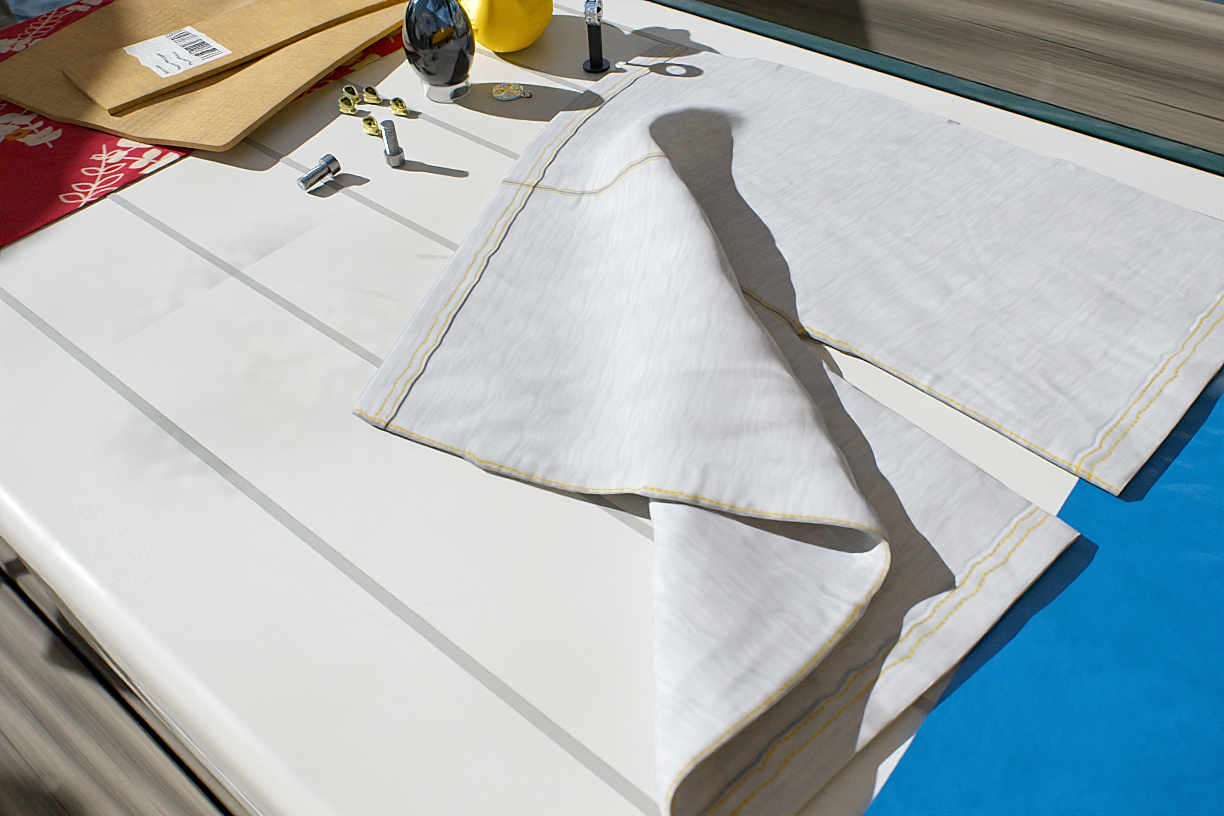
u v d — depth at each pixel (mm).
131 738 944
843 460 387
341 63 661
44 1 3594
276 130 625
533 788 320
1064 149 573
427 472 418
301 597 376
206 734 348
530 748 330
